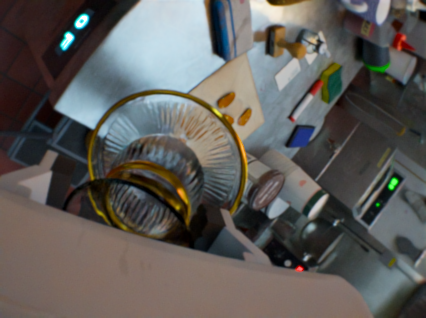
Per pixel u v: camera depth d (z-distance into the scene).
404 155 2.723
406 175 2.657
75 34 0.413
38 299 0.053
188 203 0.153
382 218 2.653
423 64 2.090
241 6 0.429
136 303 0.068
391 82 2.193
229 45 0.461
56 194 0.113
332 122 2.360
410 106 2.066
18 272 0.055
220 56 0.484
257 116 0.667
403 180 2.456
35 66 1.059
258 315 0.084
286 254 2.490
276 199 1.987
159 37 0.396
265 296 0.093
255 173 0.660
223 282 0.091
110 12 0.385
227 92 0.558
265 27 0.520
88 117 0.395
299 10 0.549
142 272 0.078
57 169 0.111
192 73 0.477
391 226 2.585
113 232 0.087
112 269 0.073
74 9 0.467
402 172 2.686
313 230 2.512
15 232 0.064
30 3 0.700
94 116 0.401
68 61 0.392
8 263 0.055
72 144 0.926
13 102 1.070
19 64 0.999
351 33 0.740
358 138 2.222
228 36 0.448
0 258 0.055
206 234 0.139
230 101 0.569
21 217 0.069
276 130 0.764
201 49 0.459
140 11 0.352
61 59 0.408
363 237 2.675
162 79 0.445
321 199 0.729
